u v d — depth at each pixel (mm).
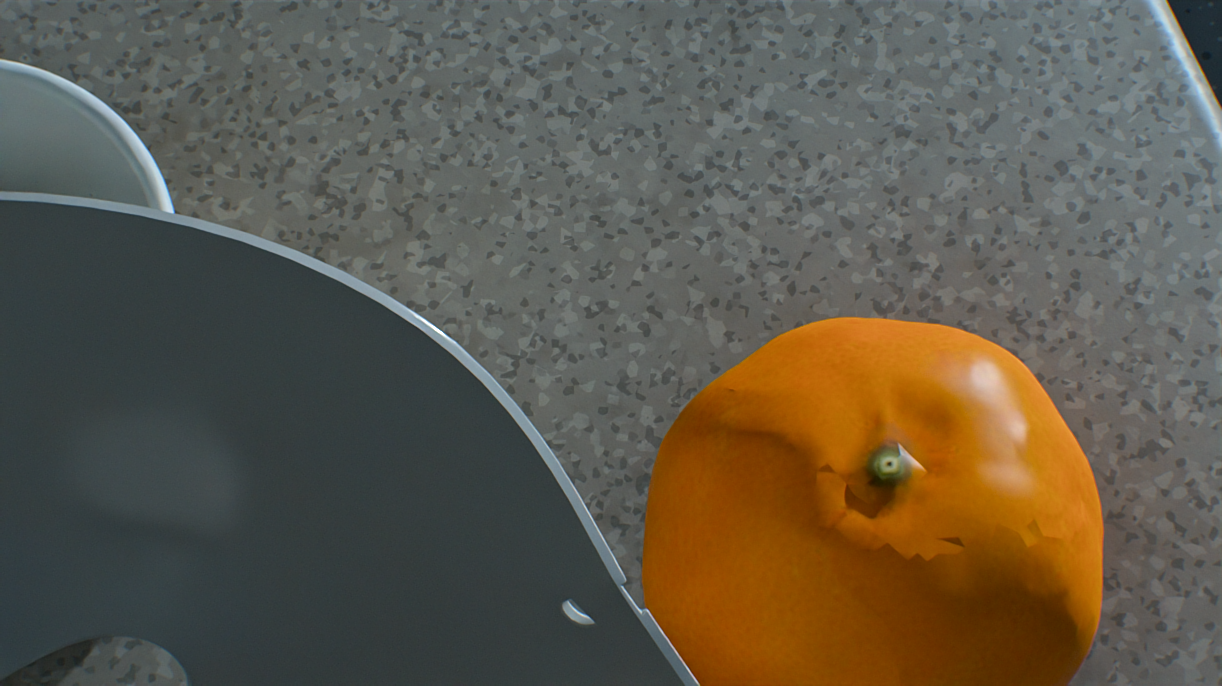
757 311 431
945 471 366
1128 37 445
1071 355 425
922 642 362
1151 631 408
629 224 438
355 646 356
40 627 362
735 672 372
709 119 444
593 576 319
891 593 361
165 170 447
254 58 453
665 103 446
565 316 433
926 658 363
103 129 377
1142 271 429
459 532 330
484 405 312
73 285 324
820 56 447
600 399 427
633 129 444
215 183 445
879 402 369
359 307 310
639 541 418
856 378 372
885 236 434
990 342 387
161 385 332
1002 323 428
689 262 435
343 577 347
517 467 316
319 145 447
